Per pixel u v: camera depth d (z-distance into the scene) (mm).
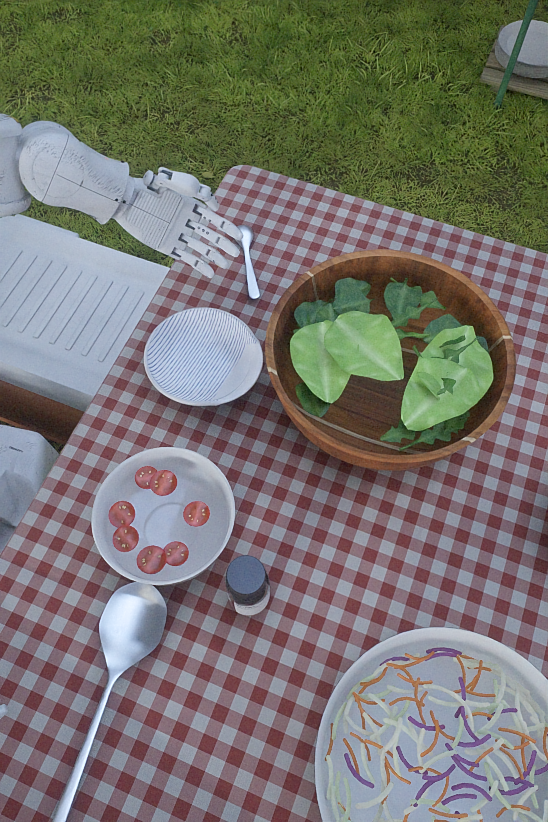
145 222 812
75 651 690
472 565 732
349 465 785
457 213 1933
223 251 928
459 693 661
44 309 1330
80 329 1305
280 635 699
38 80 2183
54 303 1333
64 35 2277
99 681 678
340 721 636
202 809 628
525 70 2108
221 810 627
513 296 895
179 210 821
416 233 944
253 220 954
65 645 693
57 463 786
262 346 859
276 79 2174
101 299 1338
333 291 827
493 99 2154
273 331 749
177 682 678
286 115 2122
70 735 655
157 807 628
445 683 663
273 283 903
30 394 1337
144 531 741
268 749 651
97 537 679
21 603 712
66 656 688
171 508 755
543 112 2124
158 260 1850
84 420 811
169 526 746
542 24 2183
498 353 757
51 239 1404
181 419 811
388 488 772
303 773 641
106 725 659
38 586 720
